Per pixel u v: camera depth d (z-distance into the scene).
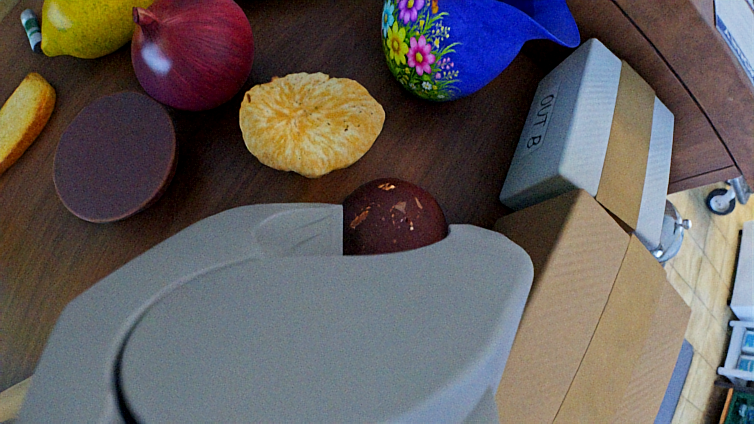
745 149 0.243
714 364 1.798
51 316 0.143
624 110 0.223
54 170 0.124
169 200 0.179
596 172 0.205
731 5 0.211
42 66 0.134
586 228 0.172
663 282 0.198
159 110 0.149
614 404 0.175
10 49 0.118
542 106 0.256
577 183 0.199
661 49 0.216
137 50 0.123
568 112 0.210
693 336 1.688
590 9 0.220
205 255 0.053
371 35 0.233
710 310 1.783
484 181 0.264
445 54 0.170
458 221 0.254
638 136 0.227
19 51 0.123
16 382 0.127
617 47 0.238
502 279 0.061
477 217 0.260
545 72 0.303
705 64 0.203
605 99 0.216
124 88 0.164
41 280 0.141
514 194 0.244
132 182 0.144
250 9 0.198
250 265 0.052
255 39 0.200
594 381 0.169
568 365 0.163
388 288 0.052
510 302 0.054
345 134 0.166
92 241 0.157
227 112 0.193
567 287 0.165
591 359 0.169
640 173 0.224
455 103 0.258
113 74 0.160
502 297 0.055
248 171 0.198
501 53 0.173
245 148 0.198
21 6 0.116
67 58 0.143
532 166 0.229
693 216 1.744
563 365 0.162
